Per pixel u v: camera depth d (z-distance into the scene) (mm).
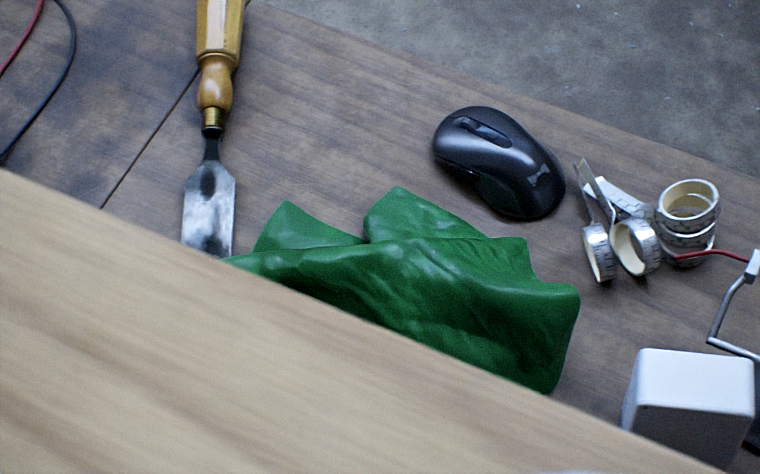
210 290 366
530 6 2294
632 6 2286
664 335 936
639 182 1006
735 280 958
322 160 1028
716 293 953
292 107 1057
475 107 1025
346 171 1021
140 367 354
